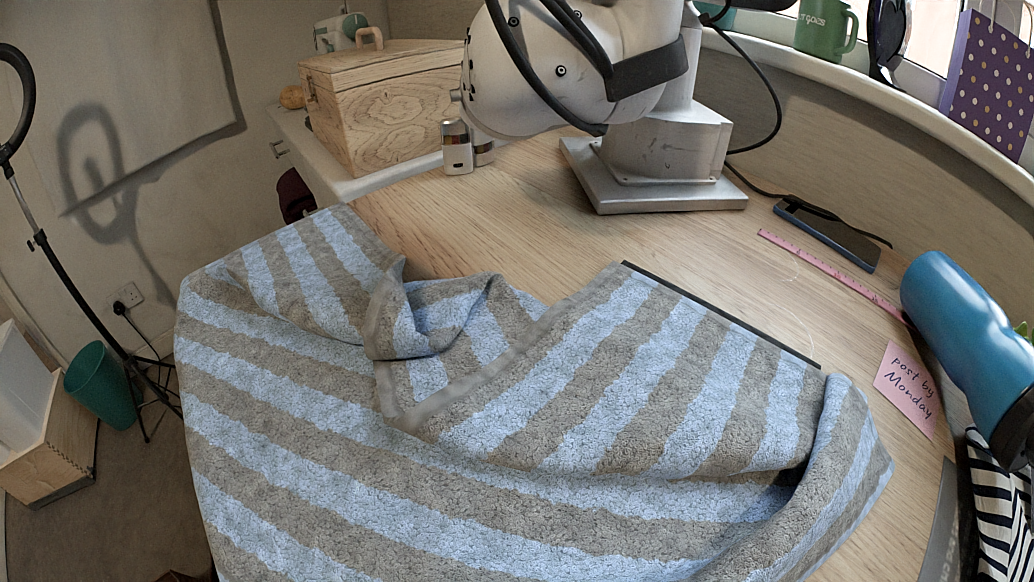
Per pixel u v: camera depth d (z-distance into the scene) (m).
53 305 0.670
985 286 0.236
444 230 0.359
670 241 0.339
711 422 0.168
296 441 0.188
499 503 0.164
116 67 0.567
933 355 0.205
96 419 0.804
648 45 0.167
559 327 0.237
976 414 0.115
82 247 0.722
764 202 0.404
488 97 0.178
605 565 0.137
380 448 0.187
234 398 0.206
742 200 0.378
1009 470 0.070
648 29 0.161
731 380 0.208
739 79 0.450
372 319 0.215
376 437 0.193
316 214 0.388
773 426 0.164
